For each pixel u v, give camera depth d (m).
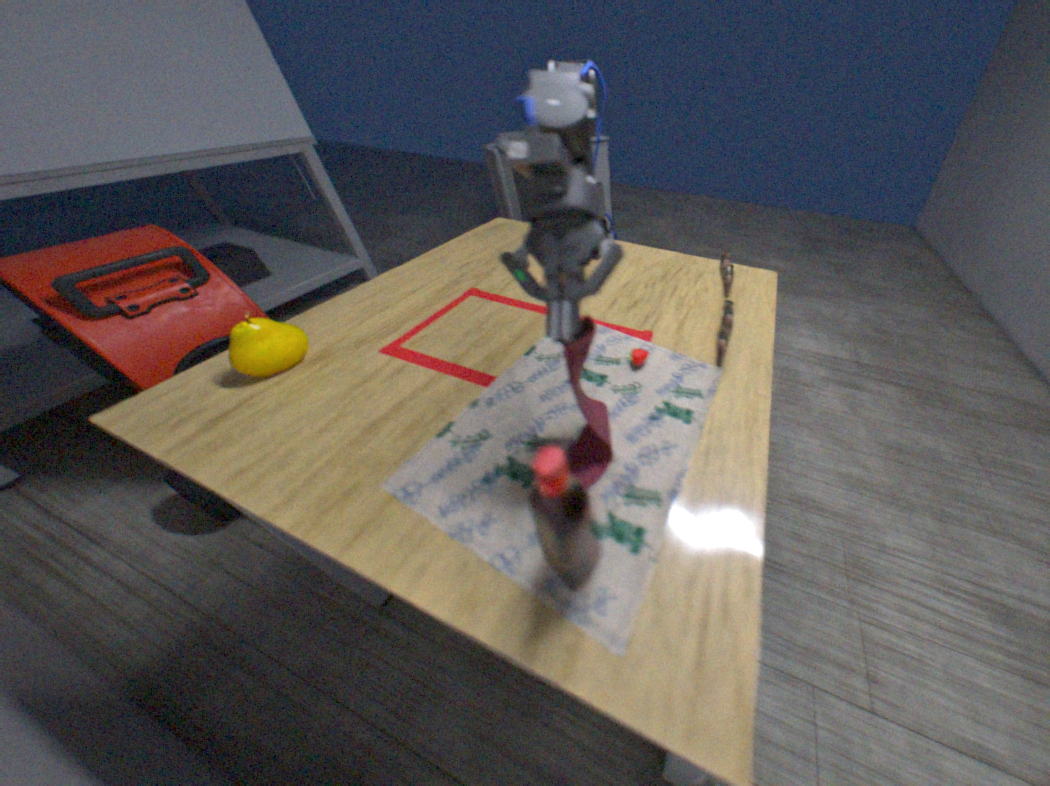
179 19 1.084
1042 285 1.641
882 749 0.663
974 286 2.125
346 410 0.433
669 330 0.598
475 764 0.626
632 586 0.301
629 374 0.506
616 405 0.459
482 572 0.304
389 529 0.328
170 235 0.895
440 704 0.681
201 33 1.129
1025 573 0.916
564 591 0.296
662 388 0.488
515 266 0.316
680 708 0.245
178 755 0.584
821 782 0.628
